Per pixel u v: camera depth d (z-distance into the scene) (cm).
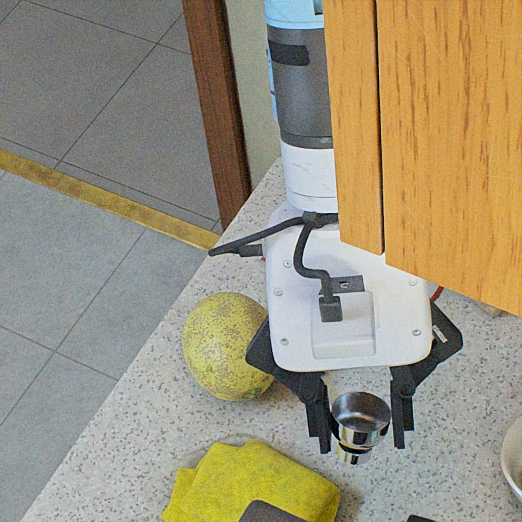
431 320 88.8
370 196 49.8
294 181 83.8
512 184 44.9
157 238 238.3
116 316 229.3
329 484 103.7
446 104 43.6
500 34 39.9
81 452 109.8
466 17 40.1
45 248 239.3
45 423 218.0
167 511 105.3
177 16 271.4
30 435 216.9
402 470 106.4
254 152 198.7
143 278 233.5
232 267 119.5
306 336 87.5
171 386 112.8
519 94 41.5
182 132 252.6
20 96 262.1
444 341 89.4
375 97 45.5
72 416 218.4
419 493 105.0
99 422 111.4
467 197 46.6
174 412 111.3
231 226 122.2
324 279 76.1
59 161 251.1
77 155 251.6
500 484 104.8
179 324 116.5
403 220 49.5
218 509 102.2
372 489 105.6
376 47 43.8
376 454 107.4
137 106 257.5
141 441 110.0
